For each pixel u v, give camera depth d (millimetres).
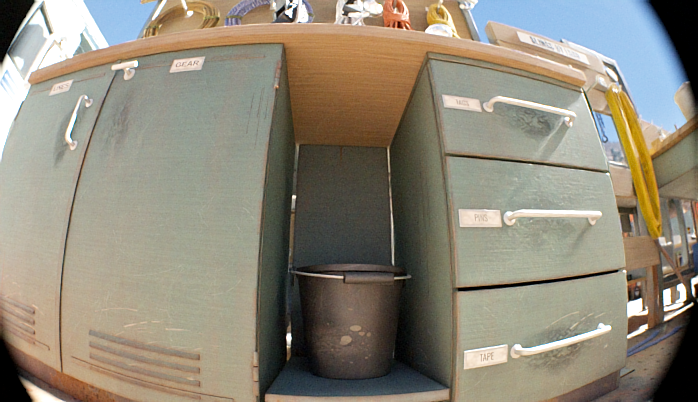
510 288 493
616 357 450
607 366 444
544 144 592
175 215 496
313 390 466
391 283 584
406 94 804
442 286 547
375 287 598
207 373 420
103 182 504
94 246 465
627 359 621
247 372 427
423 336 625
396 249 925
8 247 434
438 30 746
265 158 537
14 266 424
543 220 536
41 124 537
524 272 503
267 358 529
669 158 957
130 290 449
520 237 523
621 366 442
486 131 587
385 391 459
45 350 383
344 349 568
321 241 964
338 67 713
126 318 433
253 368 428
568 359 452
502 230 525
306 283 632
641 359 557
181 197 506
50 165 505
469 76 631
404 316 790
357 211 1000
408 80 750
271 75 594
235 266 478
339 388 485
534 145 588
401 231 874
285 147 779
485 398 430
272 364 583
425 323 621
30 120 539
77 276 443
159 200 502
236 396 413
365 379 559
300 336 872
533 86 644
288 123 814
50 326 402
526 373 445
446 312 516
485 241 517
